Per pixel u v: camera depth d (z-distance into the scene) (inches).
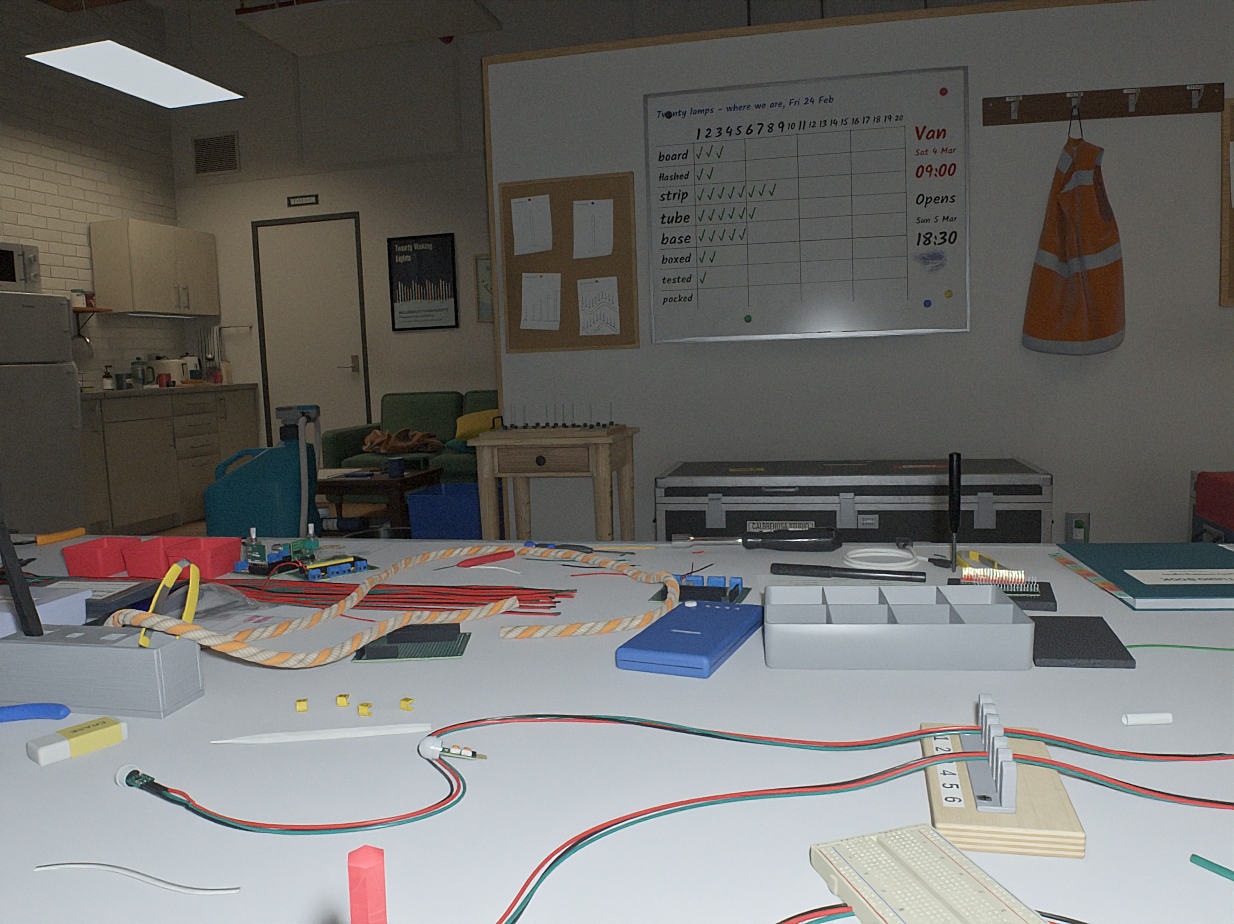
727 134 125.13
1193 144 112.78
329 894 14.33
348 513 246.70
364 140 250.23
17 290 185.35
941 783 16.33
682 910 13.64
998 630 23.15
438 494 150.41
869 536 106.70
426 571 37.54
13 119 209.29
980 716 18.12
